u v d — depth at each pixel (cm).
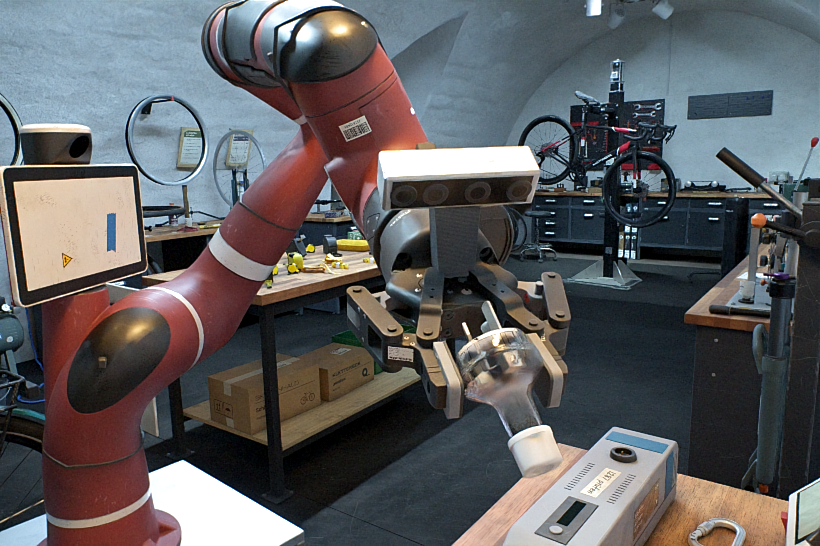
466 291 36.9
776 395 141.1
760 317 176.7
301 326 506.9
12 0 349.5
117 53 417.2
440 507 237.0
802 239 117.9
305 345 453.4
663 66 803.0
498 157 35.6
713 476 187.9
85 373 77.6
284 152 93.2
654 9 650.2
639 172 573.5
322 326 505.4
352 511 235.7
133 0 395.7
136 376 79.6
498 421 313.8
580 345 437.9
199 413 279.4
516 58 784.6
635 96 828.8
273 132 569.1
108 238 86.6
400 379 317.1
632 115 831.8
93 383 77.5
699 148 793.6
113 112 440.6
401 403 340.1
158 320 81.9
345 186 50.6
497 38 706.9
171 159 494.8
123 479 84.8
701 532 75.2
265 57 51.8
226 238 94.5
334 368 290.1
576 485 71.3
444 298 36.4
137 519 87.5
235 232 93.8
